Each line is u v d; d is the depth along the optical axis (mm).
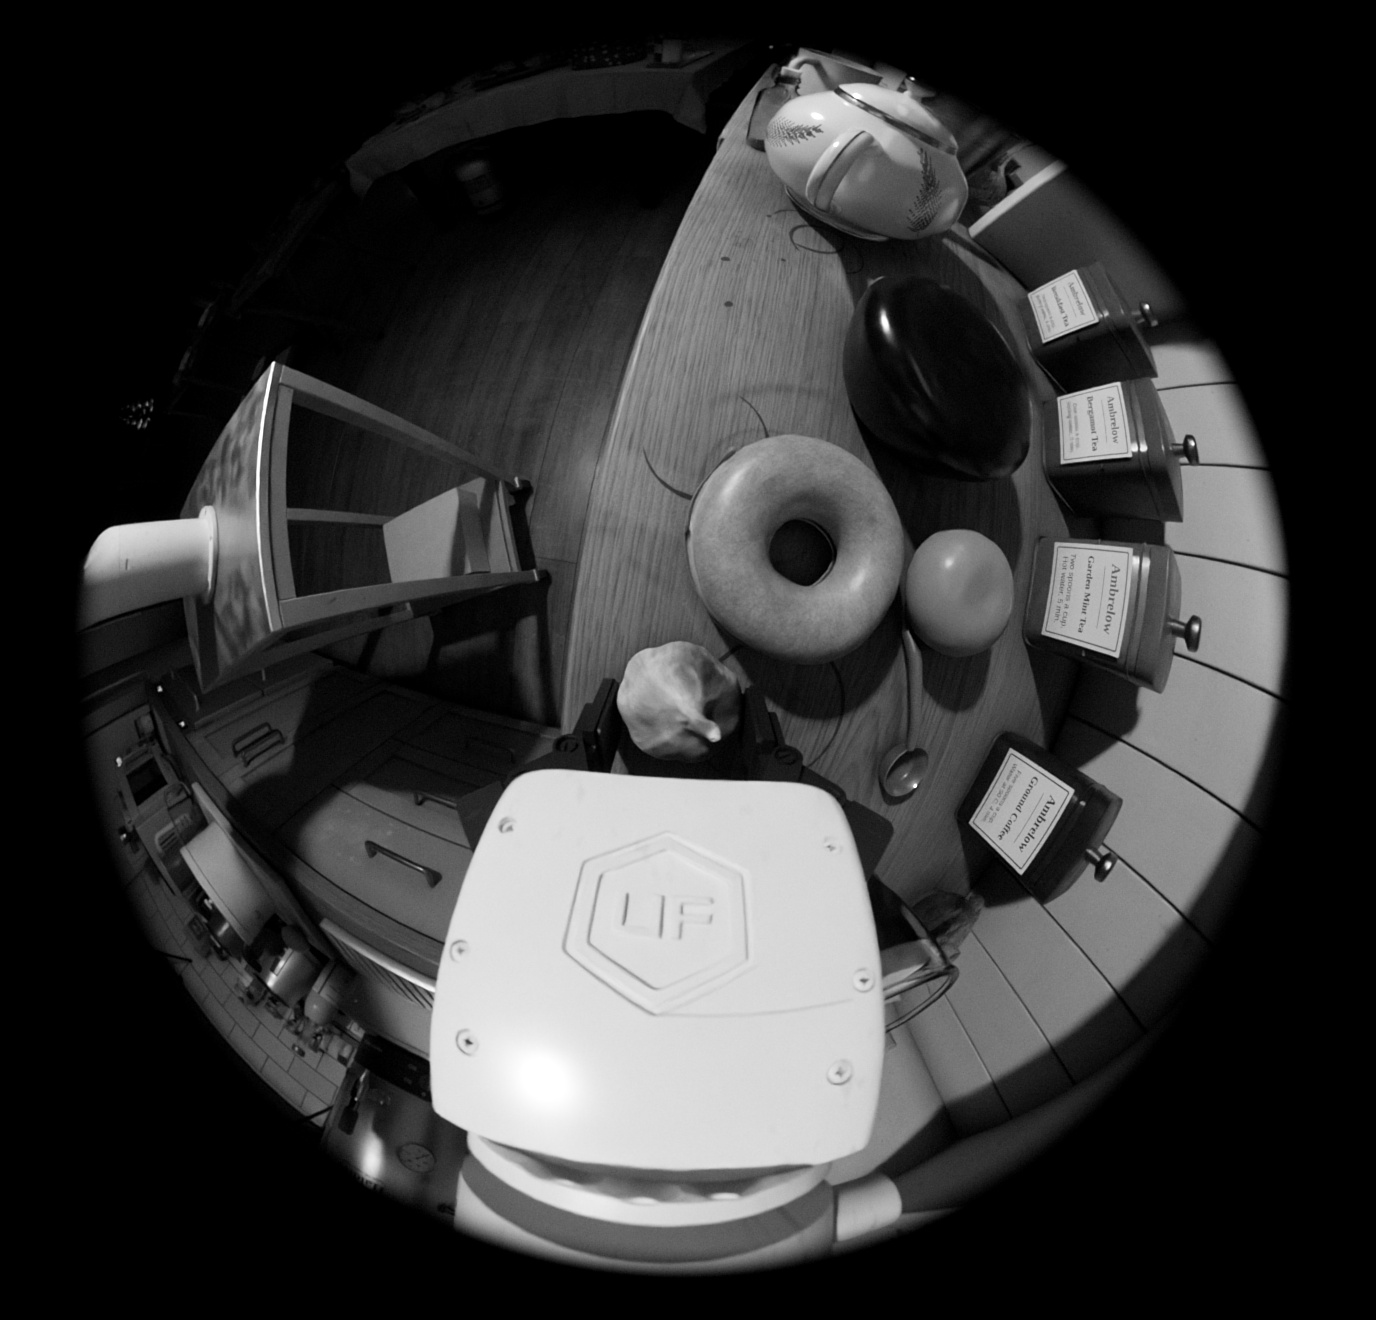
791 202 97
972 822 195
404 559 670
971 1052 115
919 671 165
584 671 172
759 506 121
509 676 1085
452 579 515
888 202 57
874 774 199
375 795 502
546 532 984
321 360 631
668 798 85
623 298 787
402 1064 149
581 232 663
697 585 143
